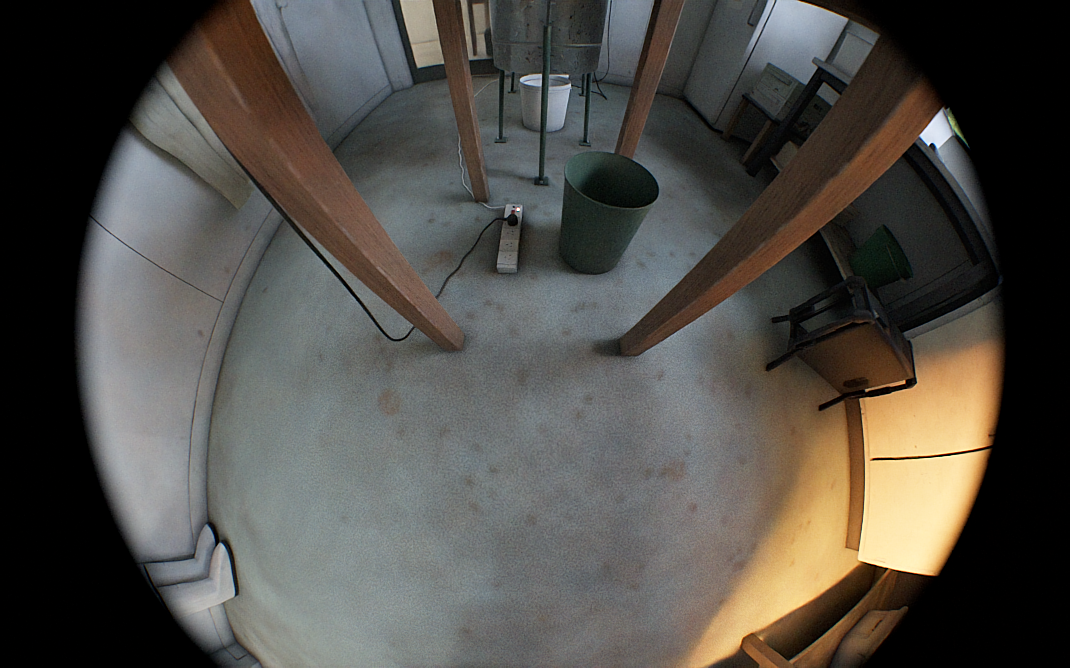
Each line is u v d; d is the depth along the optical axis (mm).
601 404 626
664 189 951
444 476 547
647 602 422
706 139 1228
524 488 547
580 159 561
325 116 934
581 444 589
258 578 317
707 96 1172
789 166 142
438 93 1375
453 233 812
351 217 206
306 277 745
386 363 644
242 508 413
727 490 534
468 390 629
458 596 426
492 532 502
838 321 394
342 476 520
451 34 318
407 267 344
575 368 658
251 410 550
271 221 808
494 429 596
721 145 1225
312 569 392
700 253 823
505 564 471
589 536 503
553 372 653
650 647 355
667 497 537
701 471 559
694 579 439
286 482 486
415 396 616
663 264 793
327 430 562
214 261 533
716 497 529
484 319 700
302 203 154
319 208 165
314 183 147
